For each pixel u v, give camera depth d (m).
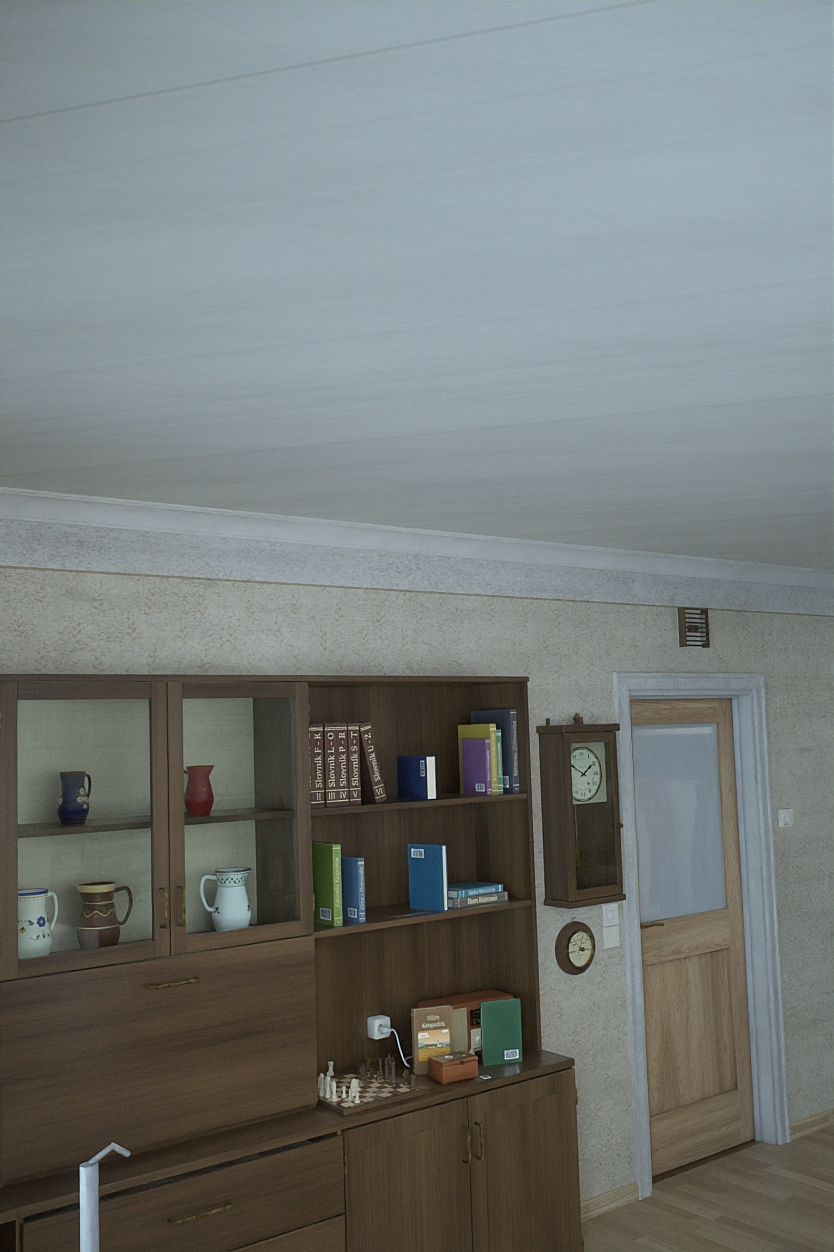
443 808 4.192
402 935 4.038
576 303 1.998
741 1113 5.183
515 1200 3.659
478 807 4.259
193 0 1.147
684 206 1.638
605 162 1.503
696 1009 5.084
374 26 1.199
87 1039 3.034
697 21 1.208
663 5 1.179
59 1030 2.992
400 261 1.797
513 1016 3.861
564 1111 3.817
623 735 4.781
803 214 1.676
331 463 3.114
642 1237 4.268
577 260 1.815
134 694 3.193
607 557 4.790
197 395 2.461
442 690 4.236
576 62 1.275
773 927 5.259
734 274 1.892
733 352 2.289
